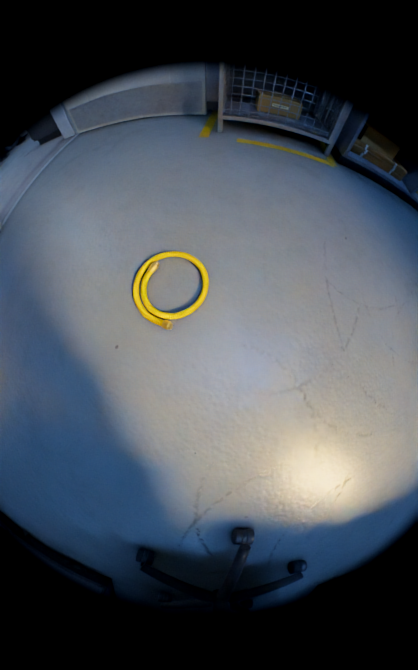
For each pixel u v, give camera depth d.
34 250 0.512
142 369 0.438
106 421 0.415
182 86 0.474
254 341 0.448
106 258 0.491
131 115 0.662
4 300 0.479
